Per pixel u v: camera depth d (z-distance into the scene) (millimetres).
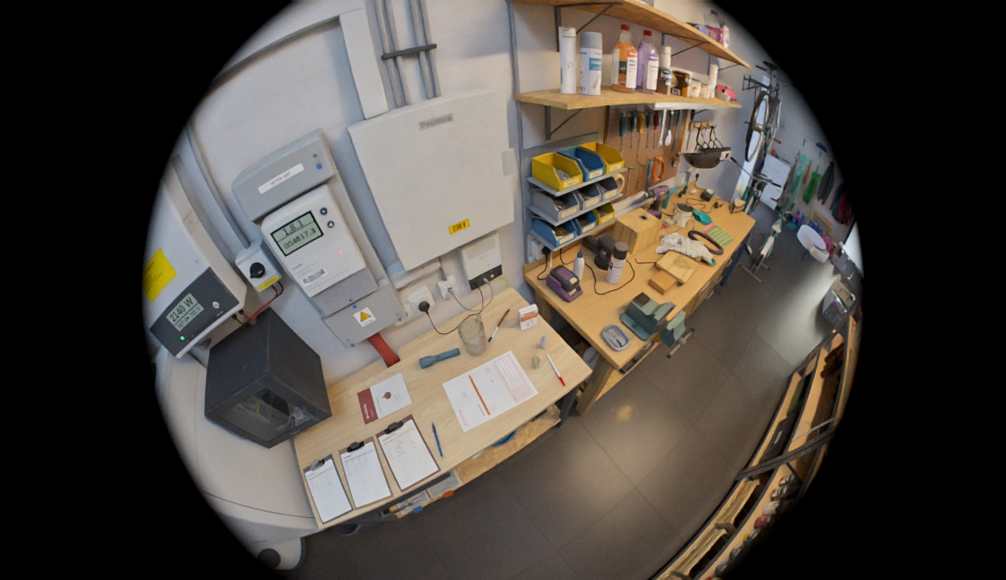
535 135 857
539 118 819
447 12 452
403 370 1044
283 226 456
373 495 718
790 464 742
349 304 712
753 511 677
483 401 939
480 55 582
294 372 648
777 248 2528
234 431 516
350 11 318
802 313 1847
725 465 1235
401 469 783
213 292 416
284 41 295
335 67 420
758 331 1840
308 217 481
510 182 798
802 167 2355
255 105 356
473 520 1277
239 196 382
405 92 543
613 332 1027
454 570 1061
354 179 632
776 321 1863
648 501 1223
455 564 1088
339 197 554
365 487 735
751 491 874
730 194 2856
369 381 1018
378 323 815
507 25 545
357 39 379
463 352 1081
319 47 362
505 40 578
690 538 983
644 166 1284
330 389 997
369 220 731
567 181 844
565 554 1092
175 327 359
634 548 1041
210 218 423
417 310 999
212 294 416
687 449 1382
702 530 939
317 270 565
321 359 917
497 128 657
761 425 1327
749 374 1613
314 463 771
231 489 396
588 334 1038
